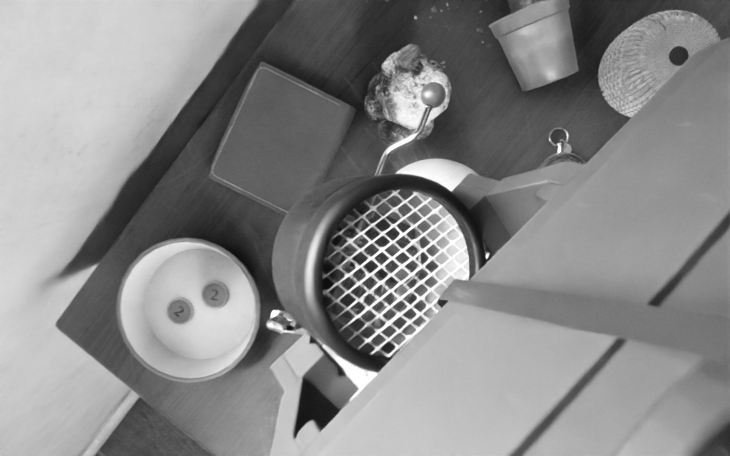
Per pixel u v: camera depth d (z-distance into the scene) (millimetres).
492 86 472
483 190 161
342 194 139
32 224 438
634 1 459
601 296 100
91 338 513
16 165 370
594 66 465
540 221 123
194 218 499
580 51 465
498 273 119
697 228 98
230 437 510
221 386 507
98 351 513
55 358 700
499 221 164
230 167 475
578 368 93
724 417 63
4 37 288
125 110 443
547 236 118
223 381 507
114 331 511
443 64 474
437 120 477
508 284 115
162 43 422
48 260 504
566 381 92
